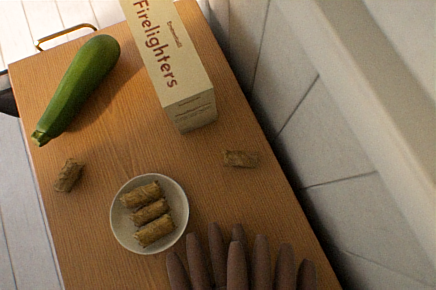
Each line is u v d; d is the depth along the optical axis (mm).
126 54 416
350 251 302
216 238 317
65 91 358
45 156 379
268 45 278
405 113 129
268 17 250
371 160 180
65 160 376
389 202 188
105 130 386
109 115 392
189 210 331
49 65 416
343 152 221
